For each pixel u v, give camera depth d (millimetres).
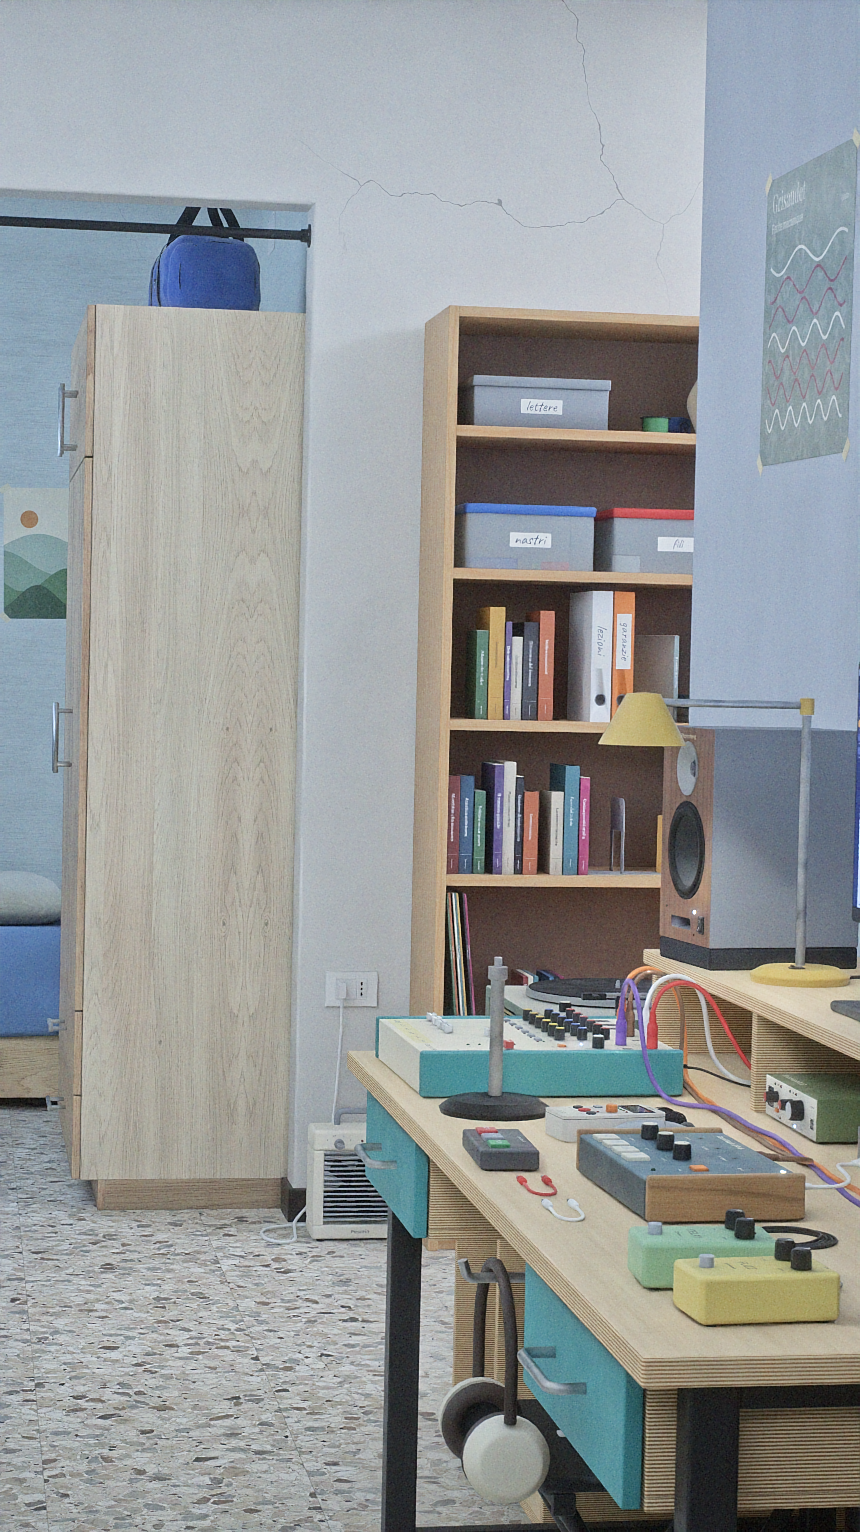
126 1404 4626
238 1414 4580
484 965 6206
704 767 3429
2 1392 4684
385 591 6157
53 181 6004
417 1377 3546
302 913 6152
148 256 8521
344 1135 5958
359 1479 4231
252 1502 4103
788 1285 2136
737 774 3408
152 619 6218
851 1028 2885
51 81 5996
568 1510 2719
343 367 6123
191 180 6053
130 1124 6251
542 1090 3239
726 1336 2099
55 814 8535
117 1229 6043
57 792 8534
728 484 4509
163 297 6690
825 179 4020
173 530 6219
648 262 6229
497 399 5890
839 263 3949
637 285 6227
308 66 6087
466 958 5882
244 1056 6288
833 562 3955
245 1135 6295
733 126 4516
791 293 4178
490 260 6169
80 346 6530
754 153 4392
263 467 6247
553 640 5922
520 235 6179
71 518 6919
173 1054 6261
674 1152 2620
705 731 3427
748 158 4425
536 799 5928
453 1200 3136
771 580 4259
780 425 4222
